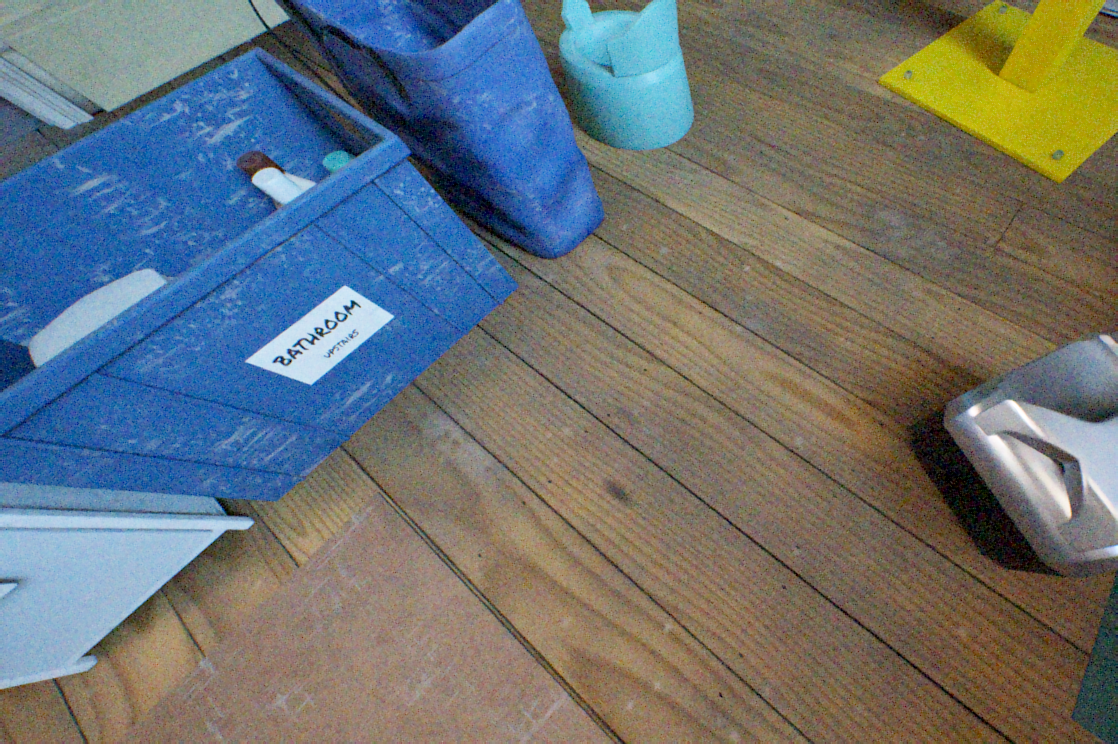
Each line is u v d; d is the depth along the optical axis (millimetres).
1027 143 764
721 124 837
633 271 694
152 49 932
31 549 385
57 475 374
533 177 567
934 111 819
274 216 389
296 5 451
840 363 611
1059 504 347
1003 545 413
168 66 961
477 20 414
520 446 578
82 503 421
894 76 858
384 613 496
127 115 461
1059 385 394
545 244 672
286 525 546
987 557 453
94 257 494
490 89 459
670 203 754
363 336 525
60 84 876
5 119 937
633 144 801
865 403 585
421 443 585
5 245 443
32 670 439
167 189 510
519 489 554
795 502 533
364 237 464
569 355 634
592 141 831
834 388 595
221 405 440
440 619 491
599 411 595
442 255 550
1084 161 750
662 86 723
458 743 443
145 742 454
